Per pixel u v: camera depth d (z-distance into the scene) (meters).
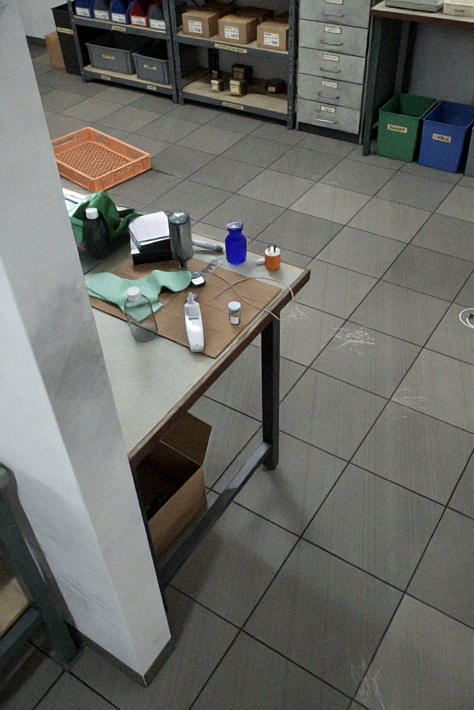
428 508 2.046
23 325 0.852
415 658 1.710
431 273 2.960
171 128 4.235
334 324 2.721
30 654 1.755
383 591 1.849
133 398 1.365
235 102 4.264
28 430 1.063
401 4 3.252
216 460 2.217
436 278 2.931
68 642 1.683
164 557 1.955
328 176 3.675
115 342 1.499
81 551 1.297
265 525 2.022
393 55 3.878
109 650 1.670
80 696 1.671
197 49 4.735
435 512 2.035
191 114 4.392
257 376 2.510
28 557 1.402
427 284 2.901
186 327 1.487
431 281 2.916
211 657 1.732
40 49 5.525
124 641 1.531
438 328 2.677
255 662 1.717
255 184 3.638
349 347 2.612
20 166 0.756
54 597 1.659
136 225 1.772
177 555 1.791
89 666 1.726
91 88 4.814
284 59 3.885
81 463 1.075
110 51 4.666
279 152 3.921
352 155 3.855
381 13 3.281
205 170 3.785
